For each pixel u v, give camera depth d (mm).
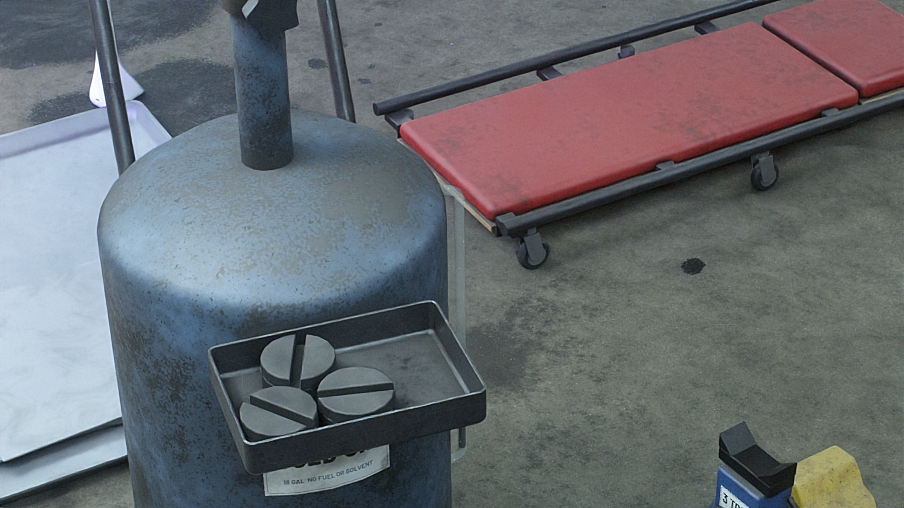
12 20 3703
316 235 1925
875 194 3137
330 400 1804
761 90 3227
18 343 2792
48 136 3307
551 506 2514
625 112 3170
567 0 3735
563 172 3015
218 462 2010
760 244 3019
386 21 3670
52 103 3426
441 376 1890
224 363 1887
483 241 3036
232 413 1787
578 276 2952
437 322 1935
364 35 3623
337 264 1918
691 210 3103
